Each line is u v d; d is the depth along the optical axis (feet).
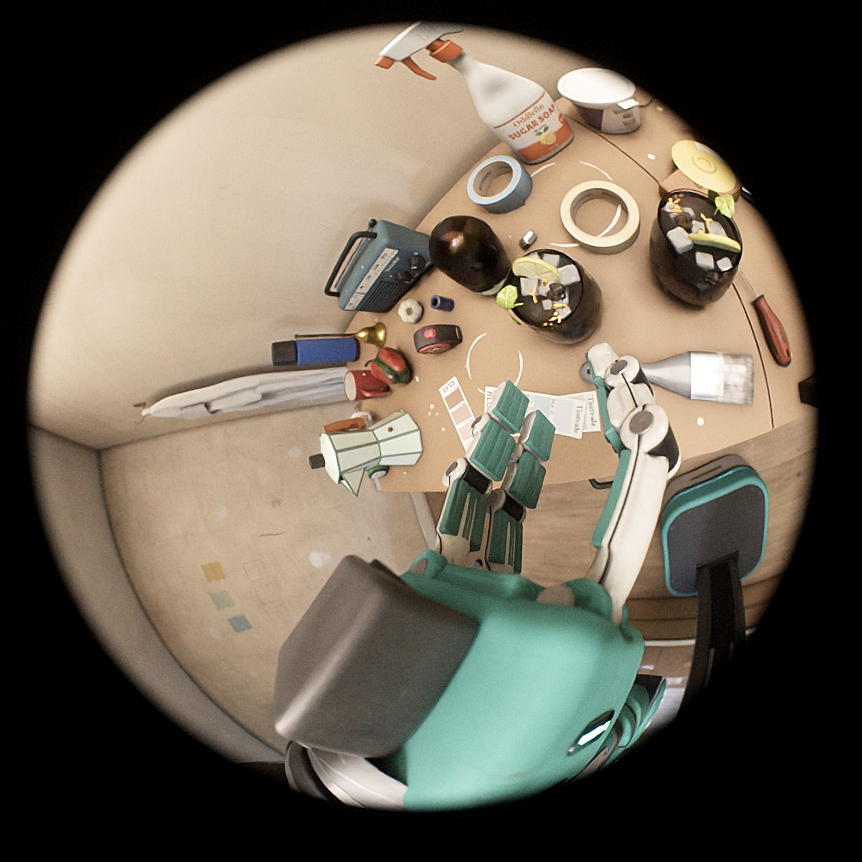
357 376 1.747
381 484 2.395
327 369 3.175
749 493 0.582
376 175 0.869
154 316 0.935
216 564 2.869
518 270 0.581
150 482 2.435
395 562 5.177
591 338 0.734
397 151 0.728
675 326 0.454
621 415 0.171
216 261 0.946
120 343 0.815
